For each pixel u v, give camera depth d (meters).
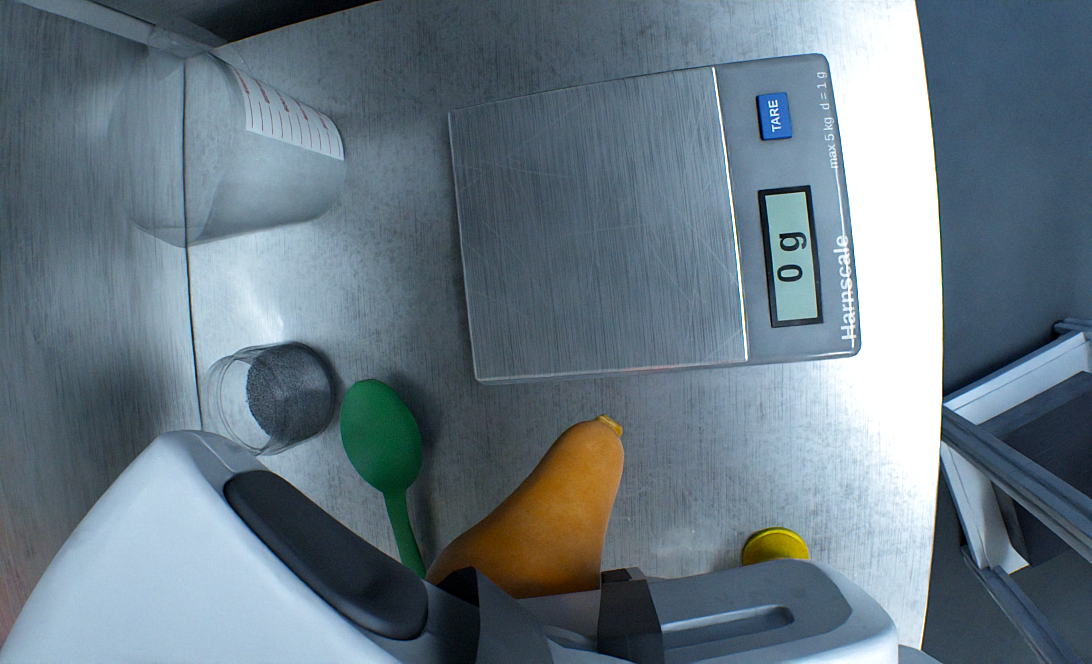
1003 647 1.158
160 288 0.497
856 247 0.386
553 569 0.218
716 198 0.371
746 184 0.373
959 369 1.158
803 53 0.384
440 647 0.070
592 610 0.170
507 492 0.463
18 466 0.358
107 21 0.439
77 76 0.405
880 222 0.380
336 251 0.485
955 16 1.095
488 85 0.442
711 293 0.376
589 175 0.390
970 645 1.180
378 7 0.460
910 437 0.385
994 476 0.754
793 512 0.410
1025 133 1.080
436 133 0.455
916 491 0.386
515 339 0.411
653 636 0.125
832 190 0.360
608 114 0.383
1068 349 0.976
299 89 0.484
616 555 0.445
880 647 0.124
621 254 0.389
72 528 0.395
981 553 1.044
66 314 0.405
